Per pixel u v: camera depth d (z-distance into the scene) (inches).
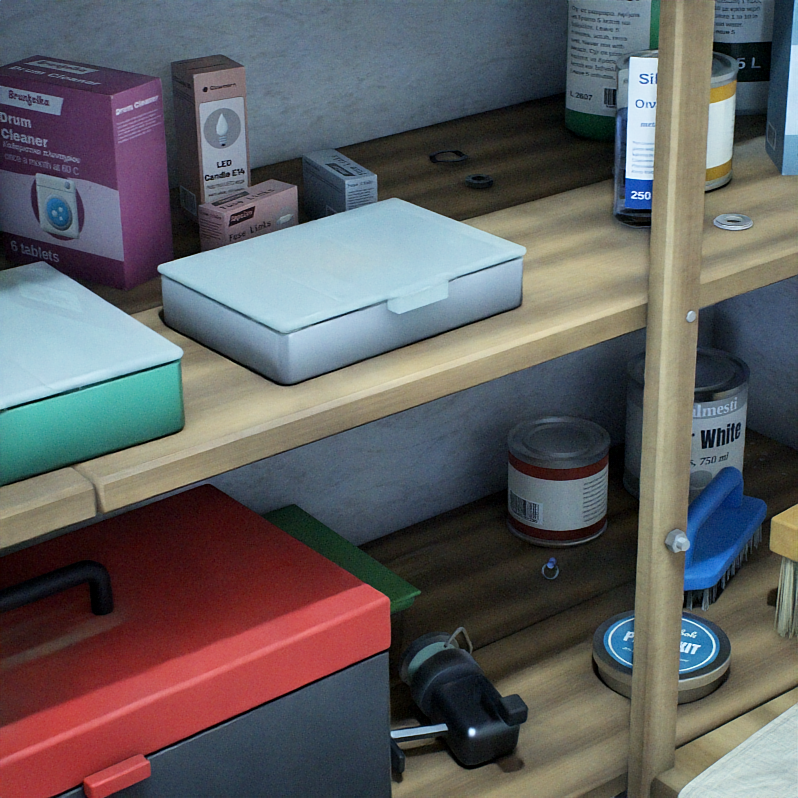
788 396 71.99
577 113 59.88
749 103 61.90
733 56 61.21
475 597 62.92
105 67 54.19
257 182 57.04
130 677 45.39
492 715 54.24
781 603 60.43
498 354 45.81
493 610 62.17
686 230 47.26
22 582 46.45
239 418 42.48
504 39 62.90
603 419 72.06
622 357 71.56
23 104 48.95
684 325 48.39
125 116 47.73
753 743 55.25
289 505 63.09
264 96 57.83
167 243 50.20
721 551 62.28
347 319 44.31
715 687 57.71
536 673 58.82
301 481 63.83
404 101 61.19
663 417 49.11
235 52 56.68
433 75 61.57
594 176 57.02
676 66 45.26
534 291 48.92
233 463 41.93
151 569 49.95
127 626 47.44
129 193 48.50
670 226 46.94
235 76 52.40
